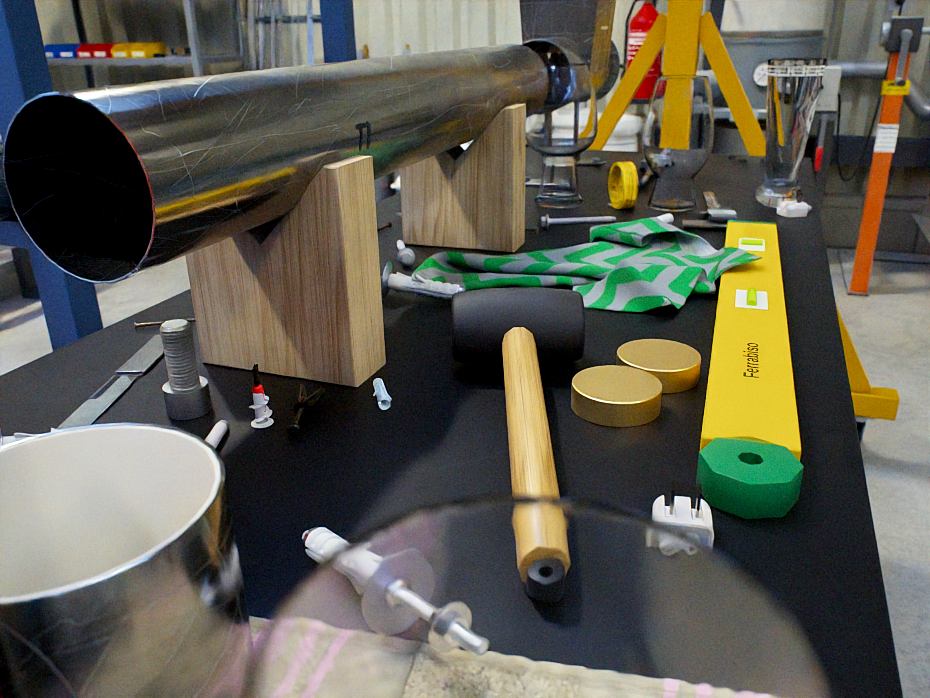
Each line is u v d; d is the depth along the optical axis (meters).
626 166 1.076
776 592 0.364
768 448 0.443
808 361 0.607
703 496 0.438
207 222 0.438
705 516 0.393
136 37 4.935
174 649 0.253
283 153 0.490
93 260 0.447
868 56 3.595
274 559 0.394
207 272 0.588
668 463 0.472
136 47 4.356
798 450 0.442
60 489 0.318
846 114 3.678
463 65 0.793
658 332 0.669
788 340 0.591
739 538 0.402
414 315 0.719
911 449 2.035
